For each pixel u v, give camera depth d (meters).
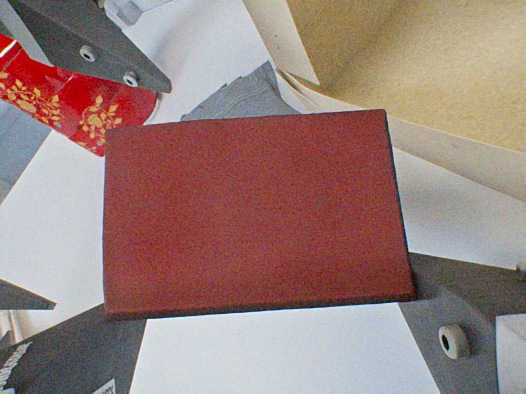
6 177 1.745
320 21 0.246
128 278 0.085
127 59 0.137
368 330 0.173
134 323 0.105
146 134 0.093
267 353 0.202
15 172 1.762
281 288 0.084
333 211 0.088
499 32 0.206
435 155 0.171
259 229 0.087
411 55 0.239
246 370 0.205
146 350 0.266
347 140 0.092
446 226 0.174
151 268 0.085
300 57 0.194
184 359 0.238
